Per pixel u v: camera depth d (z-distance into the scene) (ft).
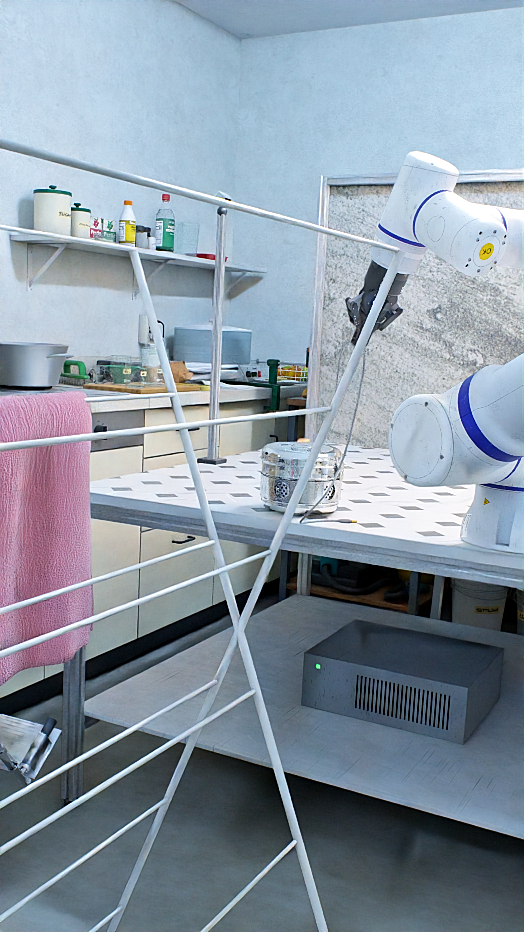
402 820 7.357
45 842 6.802
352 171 13.800
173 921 5.972
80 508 4.176
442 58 13.016
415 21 13.140
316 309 10.409
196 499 6.739
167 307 13.502
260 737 6.941
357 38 13.559
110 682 9.883
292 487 6.244
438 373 9.930
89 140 11.654
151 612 10.440
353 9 12.868
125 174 2.499
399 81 13.334
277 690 7.863
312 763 6.564
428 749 6.877
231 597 4.877
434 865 6.751
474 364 9.746
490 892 6.454
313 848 6.896
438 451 5.115
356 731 7.128
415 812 7.490
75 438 2.872
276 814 7.354
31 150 2.186
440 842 7.063
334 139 13.881
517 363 4.791
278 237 14.472
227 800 7.535
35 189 10.534
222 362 12.531
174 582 10.784
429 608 13.154
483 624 11.680
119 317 12.562
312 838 7.031
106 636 9.760
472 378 5.036
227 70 14.187
